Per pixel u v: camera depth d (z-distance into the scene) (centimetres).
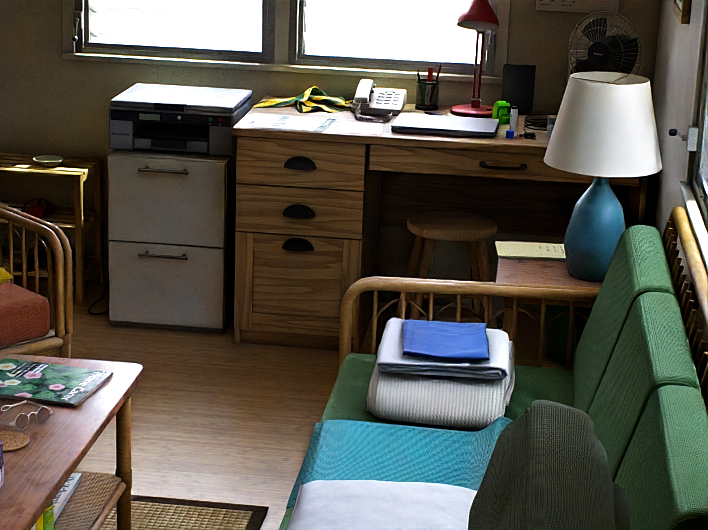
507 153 478.2
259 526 379.8
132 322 522.3
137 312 518.9
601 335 341.4
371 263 526.8
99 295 554.5
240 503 393.1
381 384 341.6
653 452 243.7
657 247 345.9
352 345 506.1
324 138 482.7
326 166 486.6
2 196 567.8
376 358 379.1
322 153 485.6
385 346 349.6
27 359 363.4
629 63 483.7
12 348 411.0
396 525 257.6
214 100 511.8
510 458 169.3
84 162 550.4
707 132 368.6
